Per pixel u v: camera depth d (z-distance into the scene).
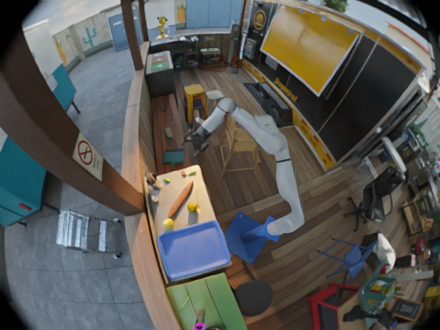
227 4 5.949
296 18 1.562
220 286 0.762
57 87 1.534
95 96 3.026
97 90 3.180
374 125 1.302
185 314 0.649
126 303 1.206
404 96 0.756
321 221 1.957
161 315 0.590
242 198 2.046
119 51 5.055
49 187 1.712
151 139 1.824
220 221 1.876
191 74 3.536
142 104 1.590
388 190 1.480
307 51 1.724
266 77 3.180
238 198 2.041
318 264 1.649
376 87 1.073
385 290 0.764
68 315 0.774
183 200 1.030
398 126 1.569
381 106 1.112
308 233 1.864
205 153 2.336
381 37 0.641
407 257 1.221
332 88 1.731
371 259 1.486
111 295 1.209
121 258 1.490
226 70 3.776
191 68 3.731
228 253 0.875
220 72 3.682
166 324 0.564
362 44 0.938
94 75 3.758
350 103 1.549
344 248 1.754
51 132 0.229
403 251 1.622
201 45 3.440
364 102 1.331
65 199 1.692
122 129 2.465
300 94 2.428
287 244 1.783
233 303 0.712
